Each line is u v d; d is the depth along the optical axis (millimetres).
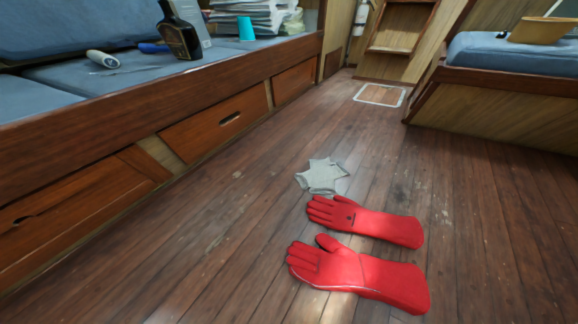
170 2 625
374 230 544
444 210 632
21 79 555
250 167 803
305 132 1001
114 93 431
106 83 518
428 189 701
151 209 650
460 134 969
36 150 365
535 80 621
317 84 1501
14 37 535
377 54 1461
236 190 709
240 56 694
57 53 621
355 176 755
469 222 598
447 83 758
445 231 577
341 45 1596
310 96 1354
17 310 444
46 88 504
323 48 1314
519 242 549
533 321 417
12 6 517
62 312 440
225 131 825
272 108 1113
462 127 927
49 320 429
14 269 425
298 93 1327
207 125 722
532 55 597
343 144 917
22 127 338
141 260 525
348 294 459
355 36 1655
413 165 799
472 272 492
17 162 351
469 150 870
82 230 510
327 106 1230
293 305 444
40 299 459
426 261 513
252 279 486
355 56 1786
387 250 536
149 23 779
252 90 857
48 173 394
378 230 542
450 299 449
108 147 466
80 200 480
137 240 568
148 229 594
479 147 886
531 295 453
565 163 797
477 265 504
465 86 740
